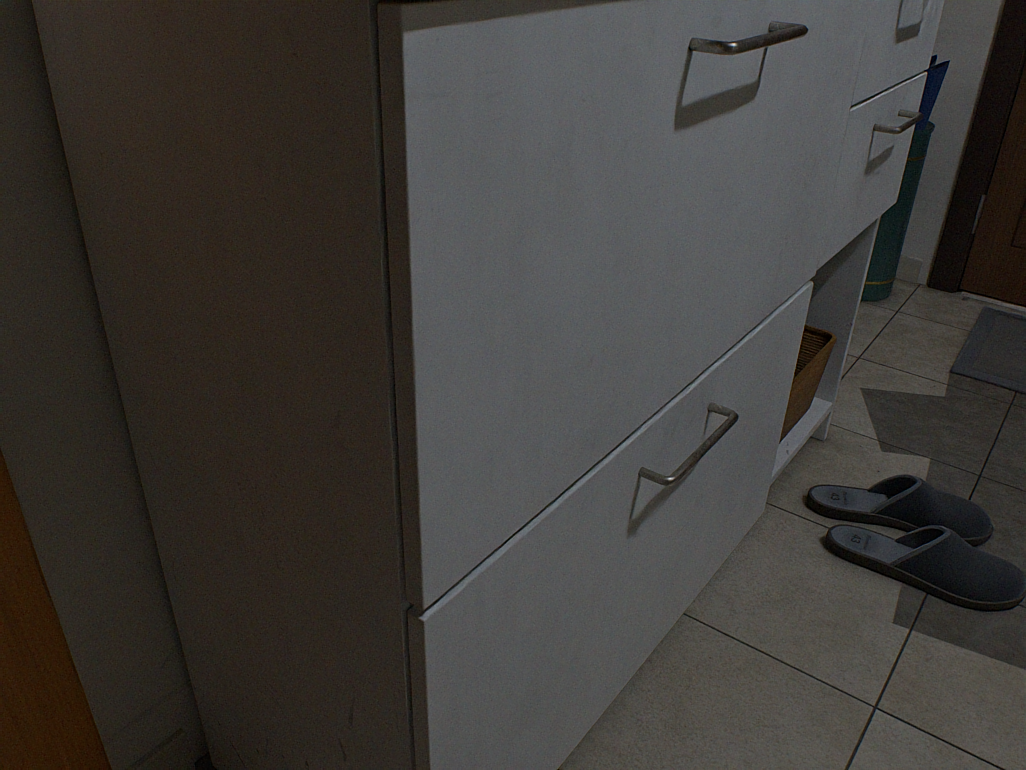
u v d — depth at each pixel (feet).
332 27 1.410
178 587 2.803
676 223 2.400
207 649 2.868
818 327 5.203
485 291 1.749
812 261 3.668
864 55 3.347
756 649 3.953
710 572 3.955
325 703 2.467
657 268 2.393
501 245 1.743
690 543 3.533
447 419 1.787
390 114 1.417
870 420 5.721
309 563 2.186
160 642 3.011
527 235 1.808
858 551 4.445
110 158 2.000
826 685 3.767
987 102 6.871
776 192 3.004
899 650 3.952
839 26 2.996
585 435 2.362
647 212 2.231
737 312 3.073
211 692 3.014
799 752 3.463
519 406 2.014
